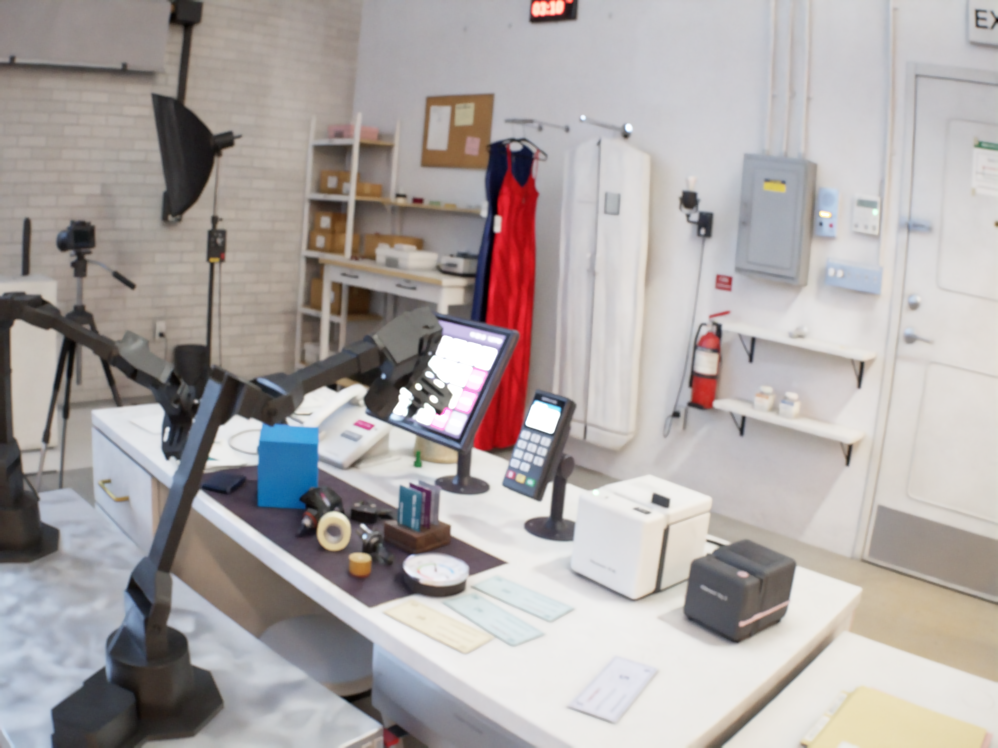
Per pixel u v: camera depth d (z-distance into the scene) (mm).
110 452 1887
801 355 3829
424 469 1850
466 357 1627
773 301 3919
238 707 1073
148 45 4722
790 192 3674
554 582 1335
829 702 1047
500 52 5080
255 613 1957
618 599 1289
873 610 3097
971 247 3159
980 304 3148
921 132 3279
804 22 3643
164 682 992
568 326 4646
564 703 983
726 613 1160
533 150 4947
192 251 5426
